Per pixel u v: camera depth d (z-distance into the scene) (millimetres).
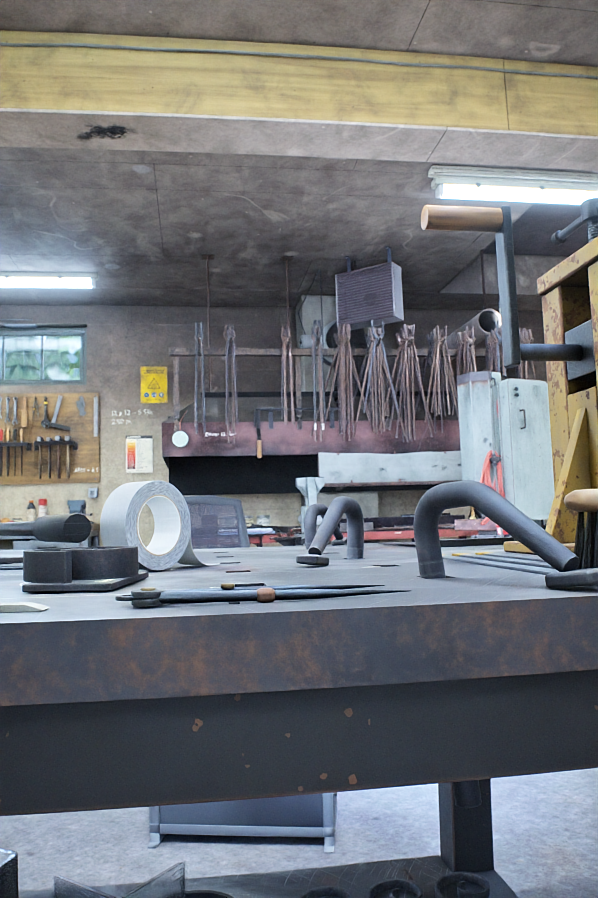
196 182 3687
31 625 392
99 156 3386
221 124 2589
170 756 419
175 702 423
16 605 438
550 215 5012
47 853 1859
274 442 4353
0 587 622
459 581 563
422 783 438
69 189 3713
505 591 480
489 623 427
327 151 2807
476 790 573
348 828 1976
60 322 5674
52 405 5586
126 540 739
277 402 4589
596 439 849
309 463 5473
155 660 399
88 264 4809
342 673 413
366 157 2862
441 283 5425
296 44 2616
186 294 5518
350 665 414
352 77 2634
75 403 5611
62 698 391
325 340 5400
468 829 1309
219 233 4361
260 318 5895
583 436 867
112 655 397
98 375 5674
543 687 454
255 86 2579
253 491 5395
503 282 880
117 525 745
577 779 2273
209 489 5353
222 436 4314
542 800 2117
